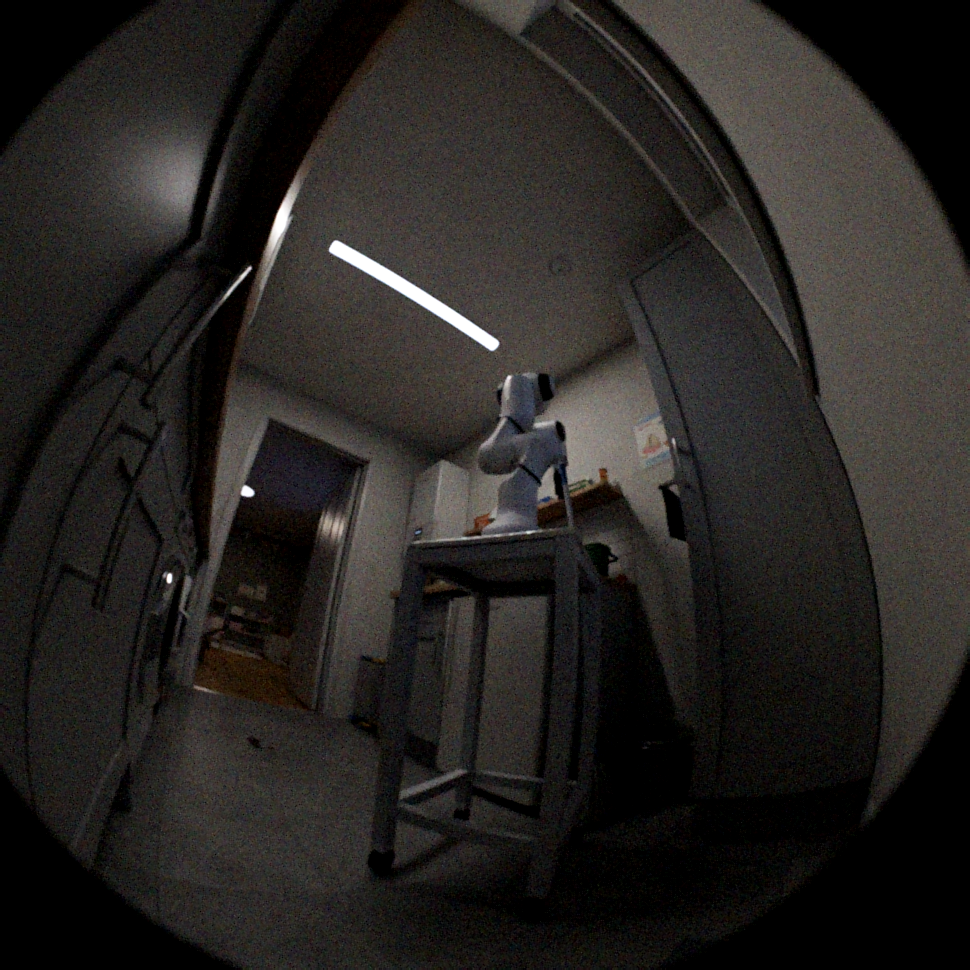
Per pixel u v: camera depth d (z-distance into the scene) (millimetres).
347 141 1221
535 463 998
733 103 168
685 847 418
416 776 1158
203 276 267
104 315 143
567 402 2365
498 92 997
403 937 220
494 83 961
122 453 246
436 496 2705
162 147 99
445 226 1626
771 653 563
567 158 1230
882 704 246
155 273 183
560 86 929
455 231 1647
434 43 803
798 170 160
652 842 495
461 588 1011
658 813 663
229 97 116
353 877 391
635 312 1356
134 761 460
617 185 1293
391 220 1608
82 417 151
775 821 315
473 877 443
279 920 192
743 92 135
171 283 207
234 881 253
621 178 1257
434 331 2258
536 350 2307
